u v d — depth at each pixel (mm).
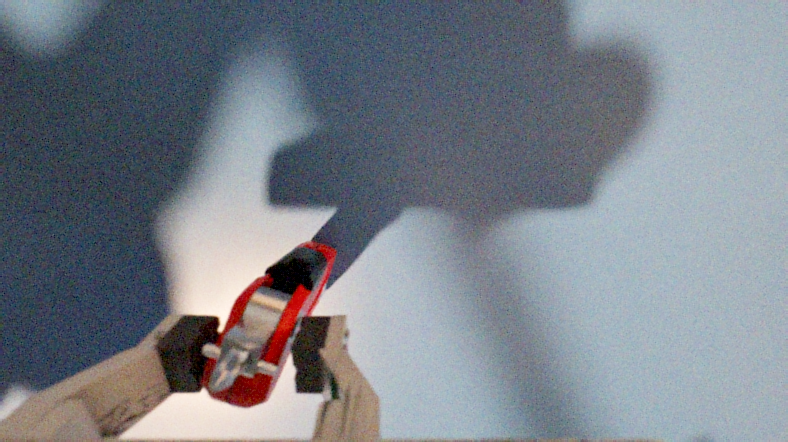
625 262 206
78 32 182
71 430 65
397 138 194
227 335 82
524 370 212
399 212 198
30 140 188
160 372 87
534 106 194
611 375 214
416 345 208
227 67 187
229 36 185
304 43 186
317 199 196
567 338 211
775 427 222
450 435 216
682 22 191
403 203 198
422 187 197
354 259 201
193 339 89
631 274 207
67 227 194
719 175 202
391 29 187
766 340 215
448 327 207
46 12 181
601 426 218
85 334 201
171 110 188
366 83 190
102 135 188
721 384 217
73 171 190
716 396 218
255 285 101
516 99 193
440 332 208
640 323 211
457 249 202
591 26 190
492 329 208
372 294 204
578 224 203
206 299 201
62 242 194
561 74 193
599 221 203
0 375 202
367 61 188
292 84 189
